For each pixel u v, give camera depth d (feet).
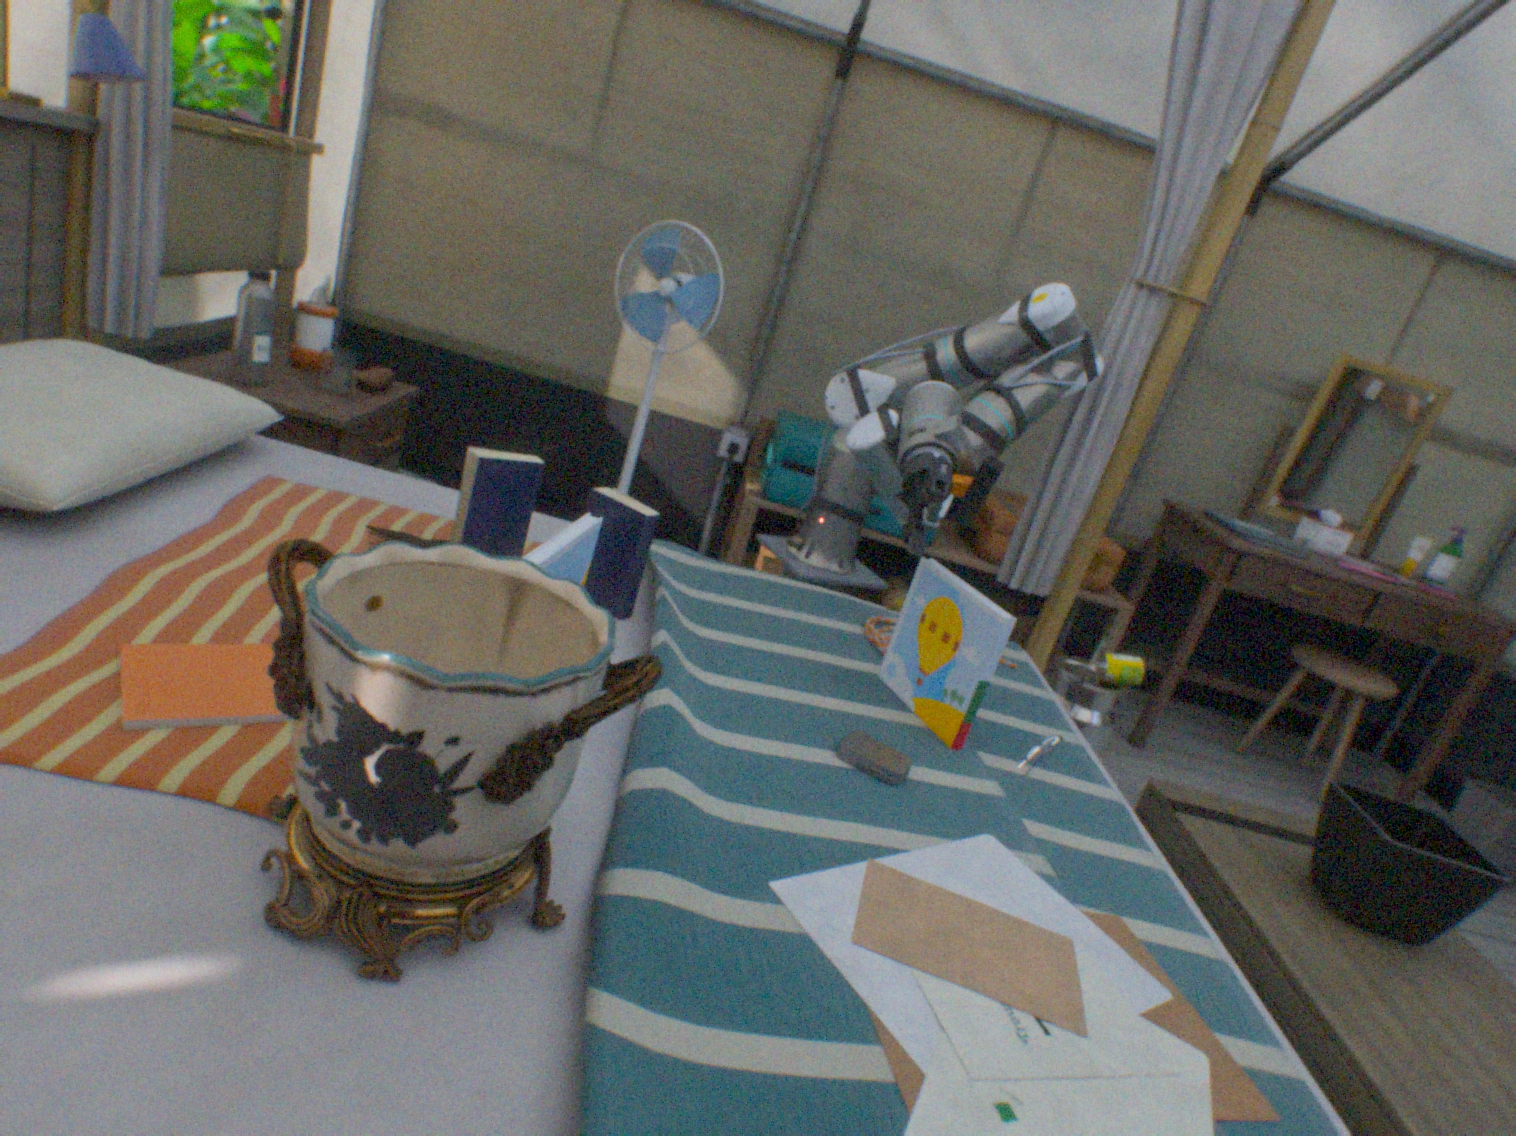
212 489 4.746
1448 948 4.786
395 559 2.644
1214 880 4.871
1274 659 11.569
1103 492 6.018
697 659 4.465
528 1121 2.079
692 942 2.701
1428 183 9.238
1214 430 10.610
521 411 10.513
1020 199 9.775
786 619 5.359
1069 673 8.088
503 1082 2.150
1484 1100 3.713
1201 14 5.141
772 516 10.944
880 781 3.932
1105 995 3.023
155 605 3.577
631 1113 2.091
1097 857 3.879
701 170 9.698
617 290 9.199
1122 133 9.448
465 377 10.374
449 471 10.778
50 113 4.897
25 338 5.341
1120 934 3.398
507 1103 2.105
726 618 5.108
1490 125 8.331
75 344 4.933
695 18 9.229
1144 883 3.792
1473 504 10.929
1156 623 11.397
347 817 2.238
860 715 4.468
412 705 2.110
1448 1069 3.833
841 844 3.416
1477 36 7.533
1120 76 8.897
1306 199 9.659
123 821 2.542
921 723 4.580
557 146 9.600
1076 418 5.845
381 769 2.170
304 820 2.481
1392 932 4.682
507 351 10.289
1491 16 7.333
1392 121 8.599
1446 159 8.859
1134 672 8.129
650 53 9.325
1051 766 4.570
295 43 7.928
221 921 2.335
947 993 2.821
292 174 7.728
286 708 2.221
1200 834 5.171
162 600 3.625
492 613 2.850
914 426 4.803
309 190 8.330
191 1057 1.991
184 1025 2.053
